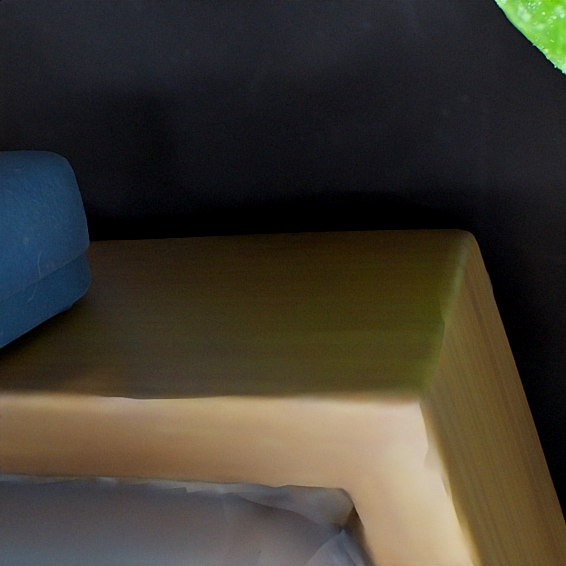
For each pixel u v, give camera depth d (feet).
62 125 0.412
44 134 0.417
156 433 0.286
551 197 0.361
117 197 0.422
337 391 0.265
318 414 0.265
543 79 0.340
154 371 0.296
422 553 0.278
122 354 0.310
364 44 0.354
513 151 0.357
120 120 0.402
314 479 0.277
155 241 0.406
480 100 0.351
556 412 0.406
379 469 0.268
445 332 0.291
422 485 0.266
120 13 0.378
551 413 0.407
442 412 0.269
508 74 0.343
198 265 0.371
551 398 0.404
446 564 0.278
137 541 0.279
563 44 0.311
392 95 0.360
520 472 0.349
